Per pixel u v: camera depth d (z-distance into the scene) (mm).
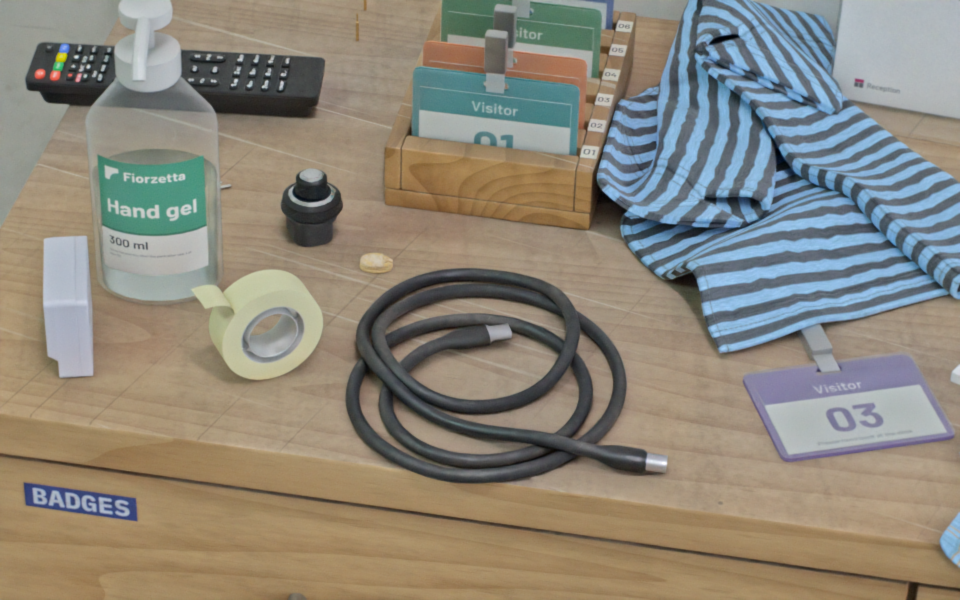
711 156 1566
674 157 1558
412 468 1373
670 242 1529
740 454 1394
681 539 1372
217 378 1432
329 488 1395
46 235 1528
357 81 1660
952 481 1381
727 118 1598
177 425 1402
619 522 1373
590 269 1515
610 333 1470
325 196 1513
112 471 1426
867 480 1380
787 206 1544
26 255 1513
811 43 1684
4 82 1867
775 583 1388
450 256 1522
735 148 1577
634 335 1469
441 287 1487
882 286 1501
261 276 1411
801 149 1579
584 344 1462
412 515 1406
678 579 1398
